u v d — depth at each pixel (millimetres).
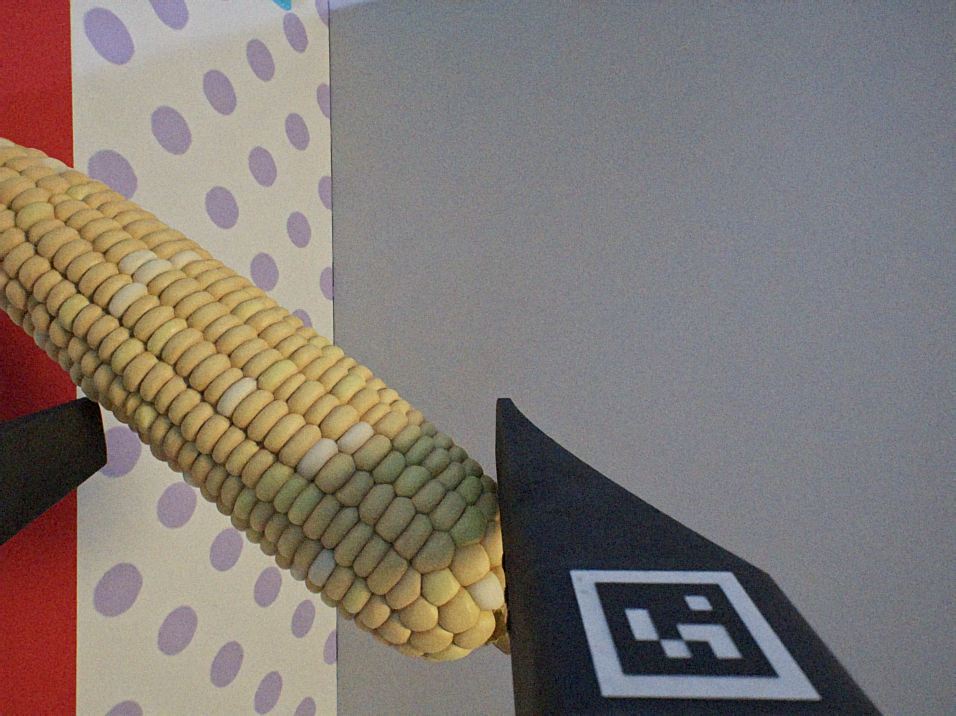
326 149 390
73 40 246
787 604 65
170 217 285
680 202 306
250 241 330
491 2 347
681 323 306
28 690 228
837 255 278
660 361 310
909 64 267
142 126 272
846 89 277
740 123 294
